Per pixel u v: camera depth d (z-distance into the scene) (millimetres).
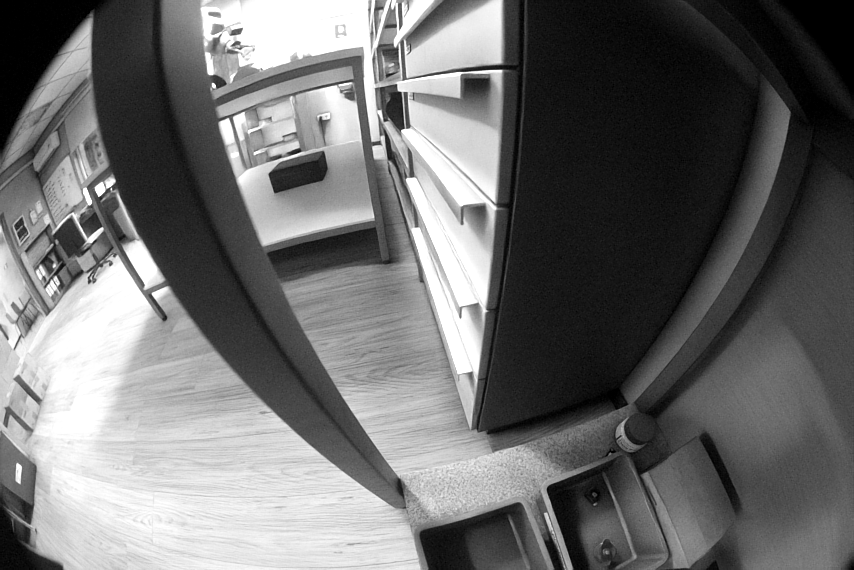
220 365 872
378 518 571
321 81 1327
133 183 55
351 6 1571
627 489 379
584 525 386
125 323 1071
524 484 454
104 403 700
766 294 259
